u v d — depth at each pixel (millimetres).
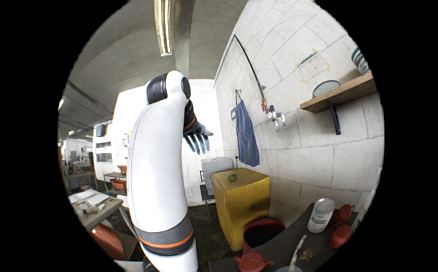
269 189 718
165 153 77
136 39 497
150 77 1594
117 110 1463
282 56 420
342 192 123
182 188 86
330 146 255
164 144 79
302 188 408
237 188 642
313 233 102
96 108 1238
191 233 65
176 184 77
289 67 409
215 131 2133
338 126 201
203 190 1545
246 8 373
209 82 2275
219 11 483
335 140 224
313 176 345
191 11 414
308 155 397
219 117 2180
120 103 1505
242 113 1030
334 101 158
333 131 235
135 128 72
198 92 2154
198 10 423
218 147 2101
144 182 55
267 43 482
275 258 87
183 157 1869
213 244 678
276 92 593
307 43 190
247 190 660
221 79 1766
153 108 86
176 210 64
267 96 697
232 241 551
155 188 59
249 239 539
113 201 355
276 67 515
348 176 117
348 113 132
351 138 127
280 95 563
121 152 1421
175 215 60
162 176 67
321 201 179
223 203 647
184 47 1121
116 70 795
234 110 1365
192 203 1751
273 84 600
